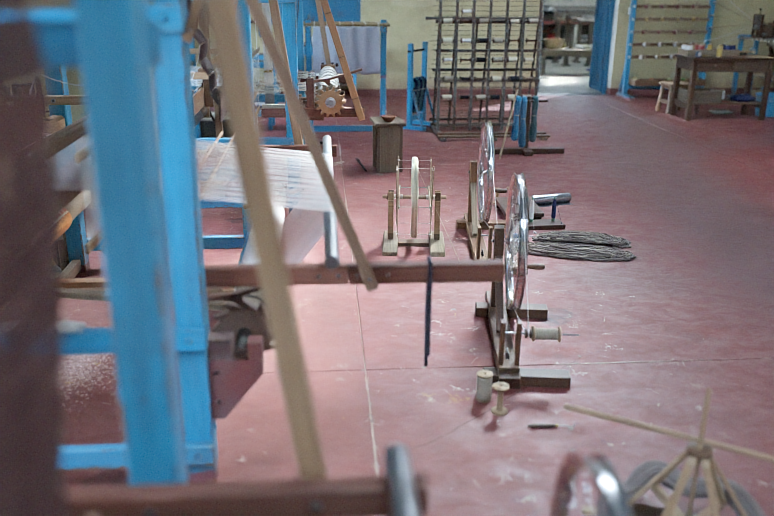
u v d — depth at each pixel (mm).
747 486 2530
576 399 3052
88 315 3785
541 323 3730
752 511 2214
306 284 2410
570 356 3403
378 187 6175
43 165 787
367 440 2770
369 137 8152
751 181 6441
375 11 10715
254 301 2626
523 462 2649
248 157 1222
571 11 17146
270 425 2859
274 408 2973
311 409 1352
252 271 2383
